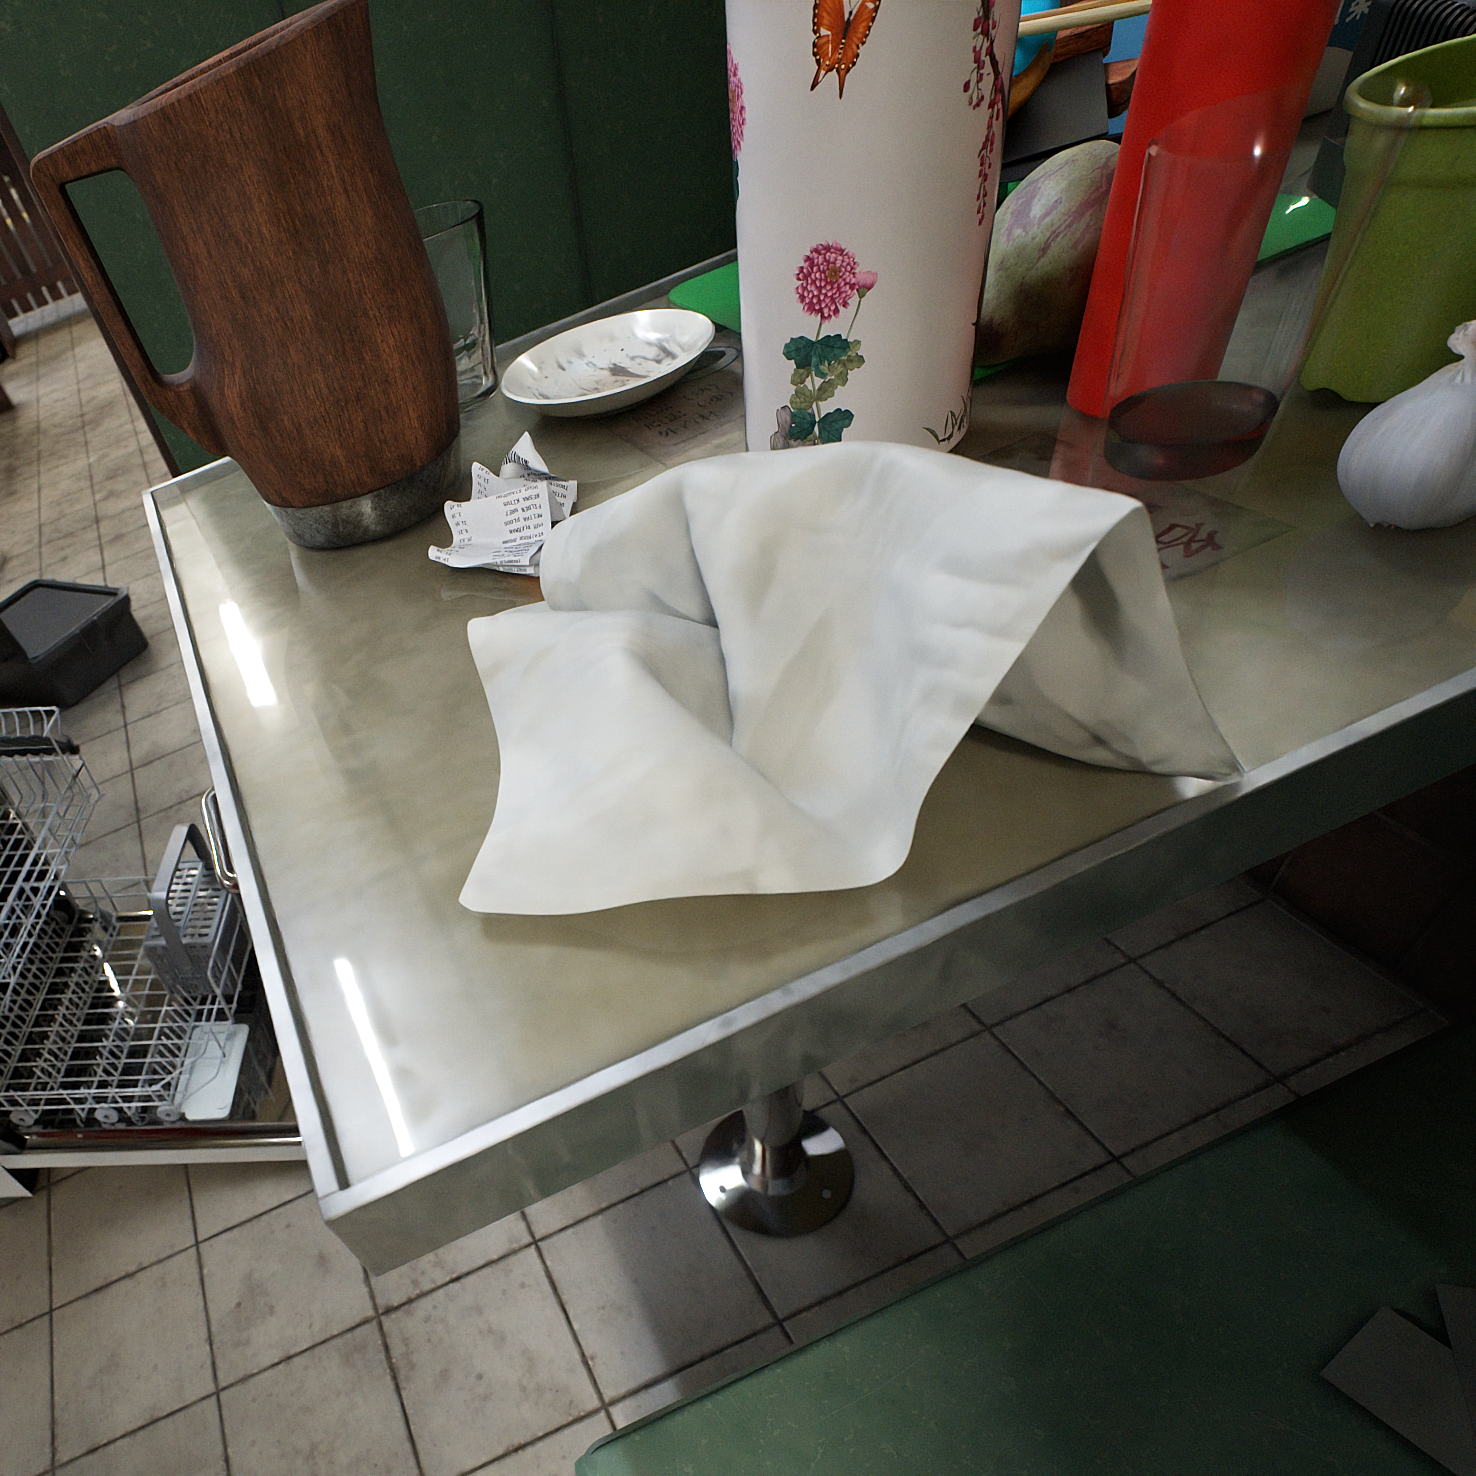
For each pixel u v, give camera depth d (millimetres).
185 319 867
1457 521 279
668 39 848
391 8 772
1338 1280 431
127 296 841
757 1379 464
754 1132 913
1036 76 442
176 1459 971
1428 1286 421
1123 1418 417
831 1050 258
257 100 346
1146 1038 1009
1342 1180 457
